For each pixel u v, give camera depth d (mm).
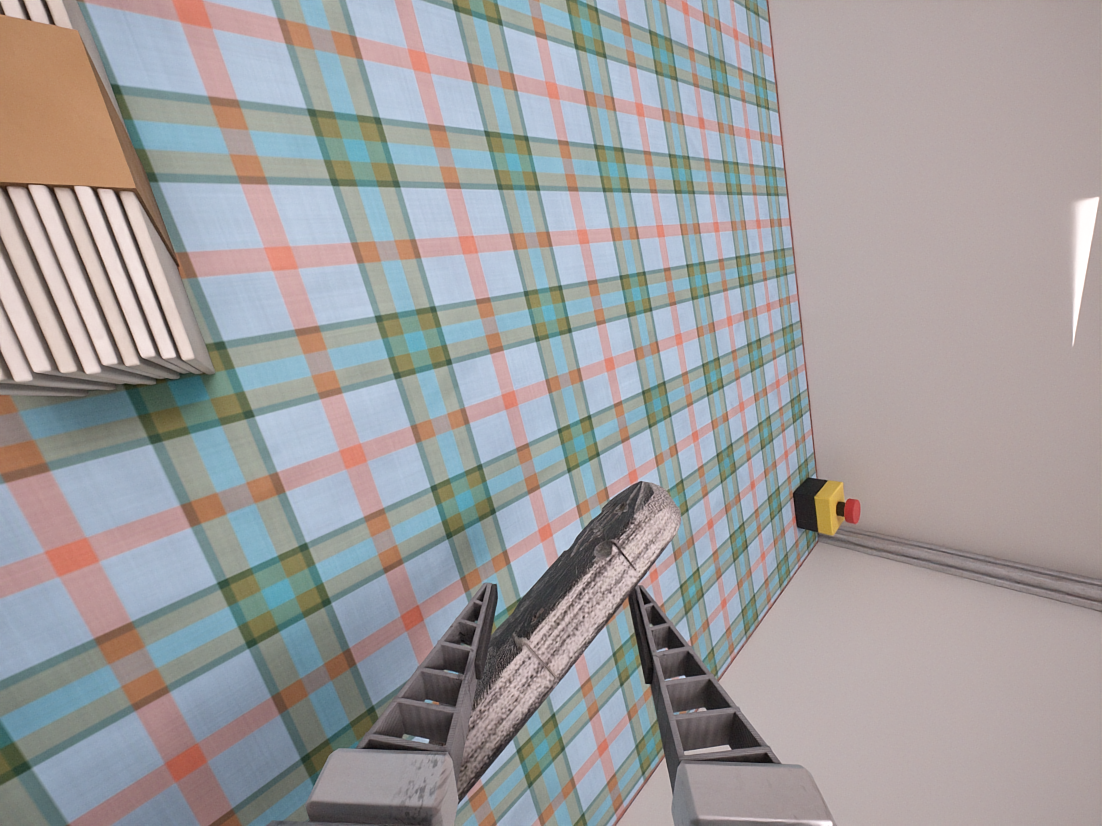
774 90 594
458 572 291
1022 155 448
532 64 323
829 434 693
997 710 419
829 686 484
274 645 222
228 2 205
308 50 227
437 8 273
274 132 218
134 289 131
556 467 346
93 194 120
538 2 326
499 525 312
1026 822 337
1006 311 493
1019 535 547
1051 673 440
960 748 396
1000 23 432
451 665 122
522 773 330
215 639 207
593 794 383
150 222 144
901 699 451
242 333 211
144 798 191
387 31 254
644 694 428
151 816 193
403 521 265
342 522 243
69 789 177
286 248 222
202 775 204
